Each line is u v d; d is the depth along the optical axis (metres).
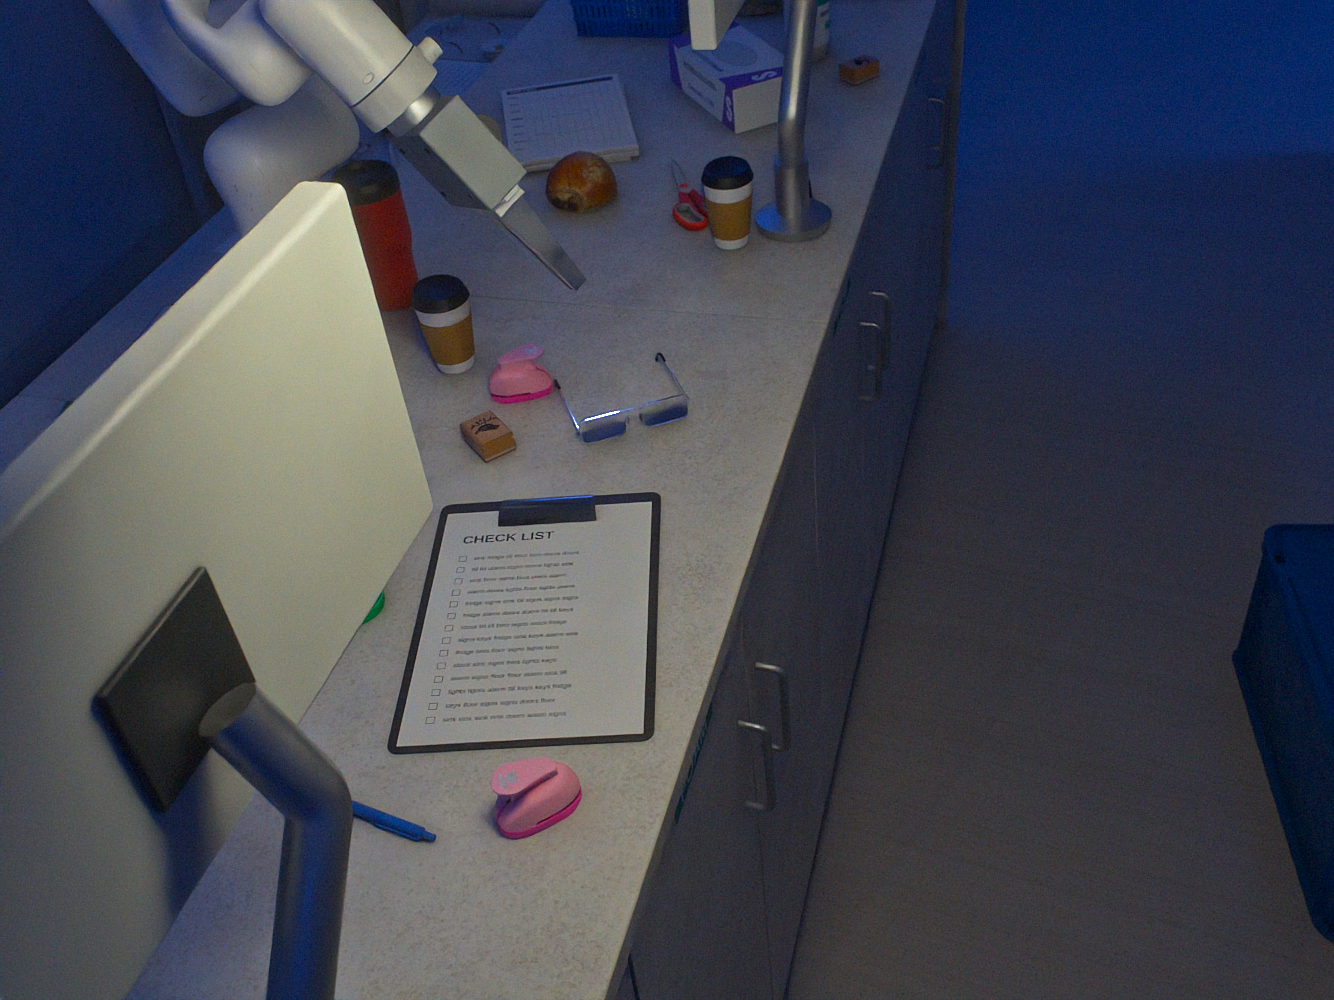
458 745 1.105
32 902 0.527
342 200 0.689
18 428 1.979
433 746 1.106
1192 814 2.203
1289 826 2.155
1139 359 3.184
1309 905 2.048
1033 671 2.466
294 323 0.657
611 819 1.036
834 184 1.814
